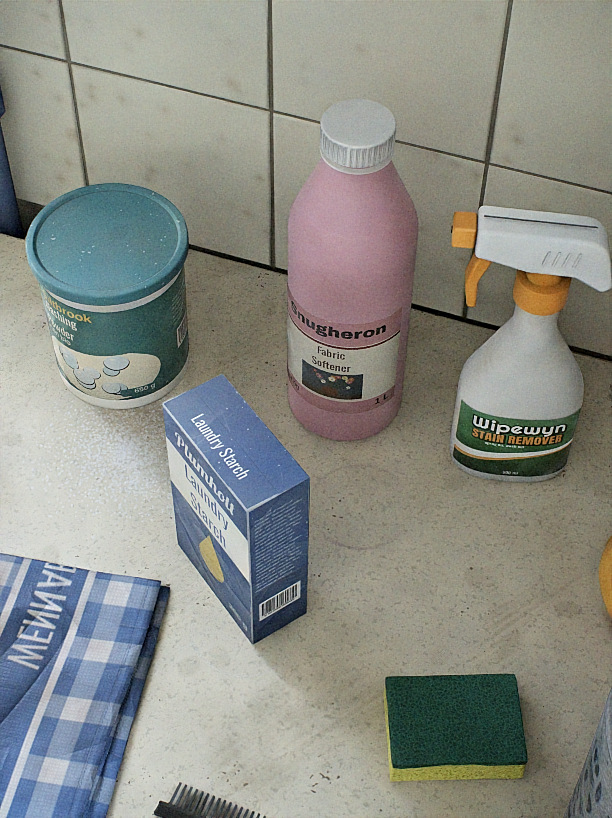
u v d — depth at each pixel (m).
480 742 0.817
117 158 1.058
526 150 0.917
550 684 0.868
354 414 0.957
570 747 0.842
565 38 0.844
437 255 1.018
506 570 0.919
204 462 0.791
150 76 0.983
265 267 1.103
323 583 0.912
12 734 0.837
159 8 0.934
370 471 0.969
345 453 0.978
